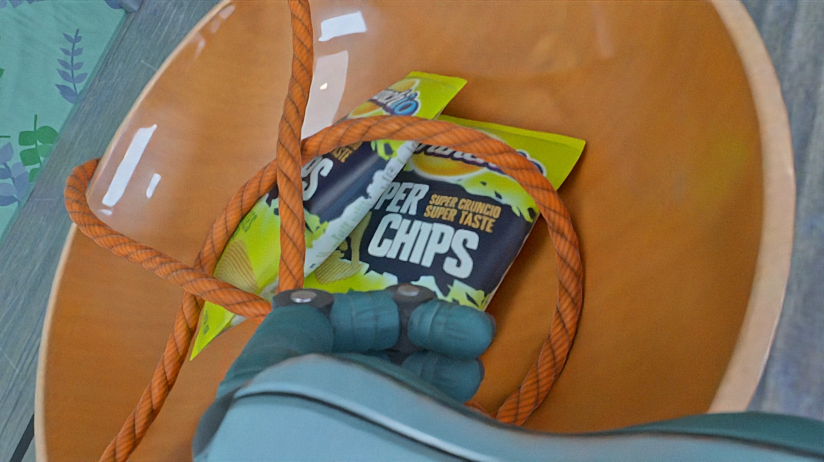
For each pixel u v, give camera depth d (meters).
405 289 0.114
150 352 0.278
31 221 0.543
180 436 0.251
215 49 0.305
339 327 0.103
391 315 0.108
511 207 0.217
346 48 0.307
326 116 0.321
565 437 0.052
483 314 0.108
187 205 0.315
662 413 0.141
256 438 0.057
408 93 0.226
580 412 0.180
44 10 0.556
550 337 0.202
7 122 0.544
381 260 0.226
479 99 0.279
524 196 0.218
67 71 0.582
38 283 0.487
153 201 0.307
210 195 0.319
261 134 0.324
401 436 0.053
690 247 0.166
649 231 0.190
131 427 0.217
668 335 0.160
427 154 0.259
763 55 0.142
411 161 0.262
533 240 0.245
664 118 0.190
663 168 0.189
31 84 0.556
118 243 0.245
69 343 0.260
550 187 0.209
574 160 0.222
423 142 0.198
